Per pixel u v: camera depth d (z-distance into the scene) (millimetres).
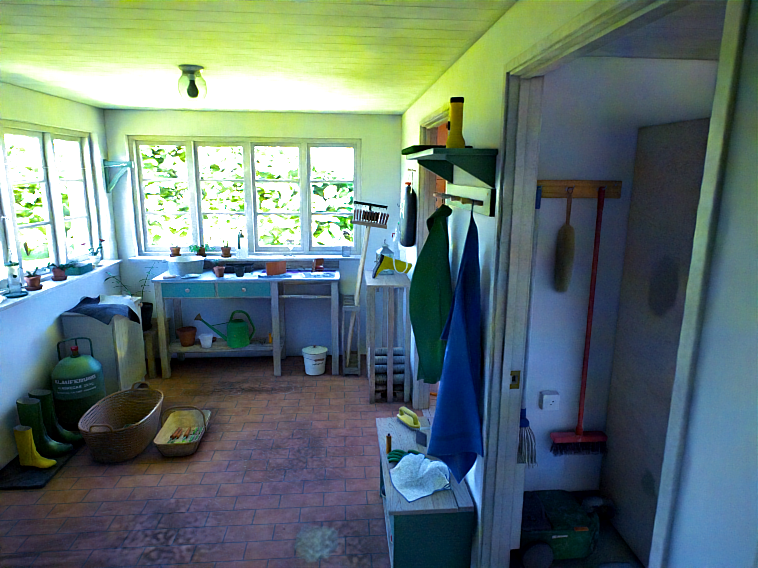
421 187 3329
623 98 2178
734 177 653
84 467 2901
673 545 780
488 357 1734
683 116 2216
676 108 2206
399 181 4445
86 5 1534
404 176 4178
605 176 2244
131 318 3768
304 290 4579
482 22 1664
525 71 1464
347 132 4322
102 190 4115
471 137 1989
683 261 1925
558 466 2534
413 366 3624
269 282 4048
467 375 1828
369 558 2238
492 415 1755
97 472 2854
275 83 2853
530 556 2147
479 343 1833
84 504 2580
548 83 2139
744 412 639
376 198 4460
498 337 1696
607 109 2183
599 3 969
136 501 2608
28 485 2695
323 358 4200
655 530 806
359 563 2207
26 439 2832
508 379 1720
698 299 705
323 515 2516
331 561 2219
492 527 1843
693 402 733
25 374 3099
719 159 664
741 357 644
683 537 757
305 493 2687
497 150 1640
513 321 1677
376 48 2027
